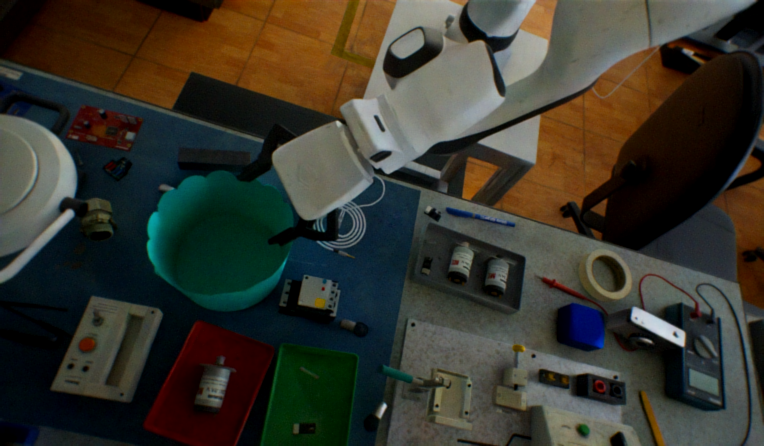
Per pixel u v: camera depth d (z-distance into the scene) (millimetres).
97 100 761
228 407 620
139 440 584
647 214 1102
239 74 1820
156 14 1840
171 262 660
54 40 1681
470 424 647
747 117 906
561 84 526
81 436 573
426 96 493
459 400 689
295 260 732
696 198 969
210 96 1742
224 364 641
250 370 646
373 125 477
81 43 1703
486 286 771
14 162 440
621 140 2207
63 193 453
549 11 2487
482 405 702
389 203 818
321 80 1909
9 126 459
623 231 1191
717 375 791
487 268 797
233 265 700
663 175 1095
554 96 546
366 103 489
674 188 1025
